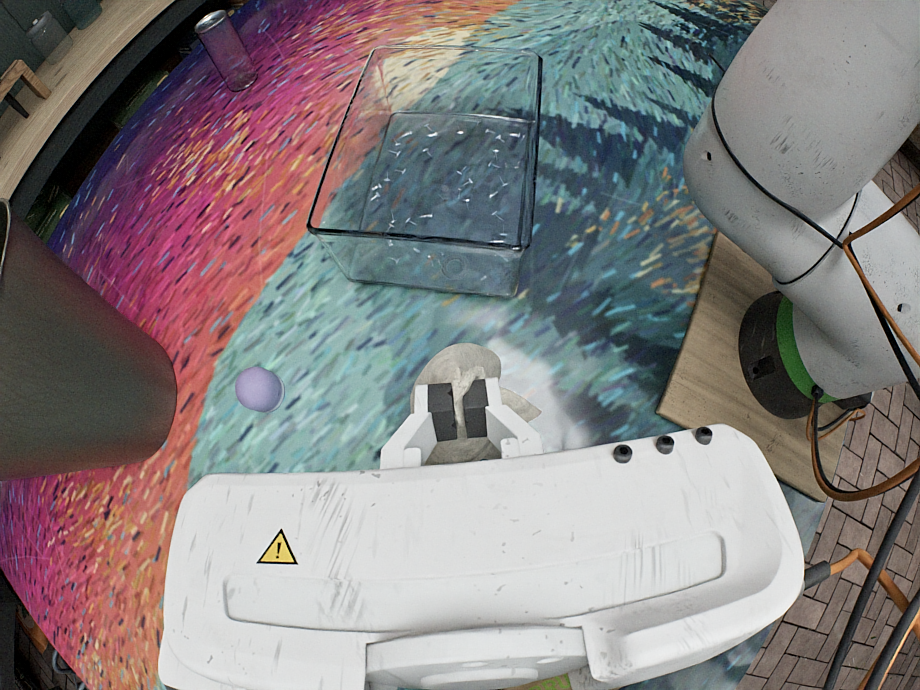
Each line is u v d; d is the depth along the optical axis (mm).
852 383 281
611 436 430
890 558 932
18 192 487
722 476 115
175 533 114
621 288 469
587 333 457
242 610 97
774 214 237
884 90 105
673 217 489
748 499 106
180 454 439
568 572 104
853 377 275
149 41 597
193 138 561
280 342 468
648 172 507
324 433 442
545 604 97
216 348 470
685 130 525
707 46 581
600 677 78
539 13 600
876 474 1030
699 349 436
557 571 104
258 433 443
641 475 121
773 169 203
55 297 251
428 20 601
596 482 122
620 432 430
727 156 236
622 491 118
